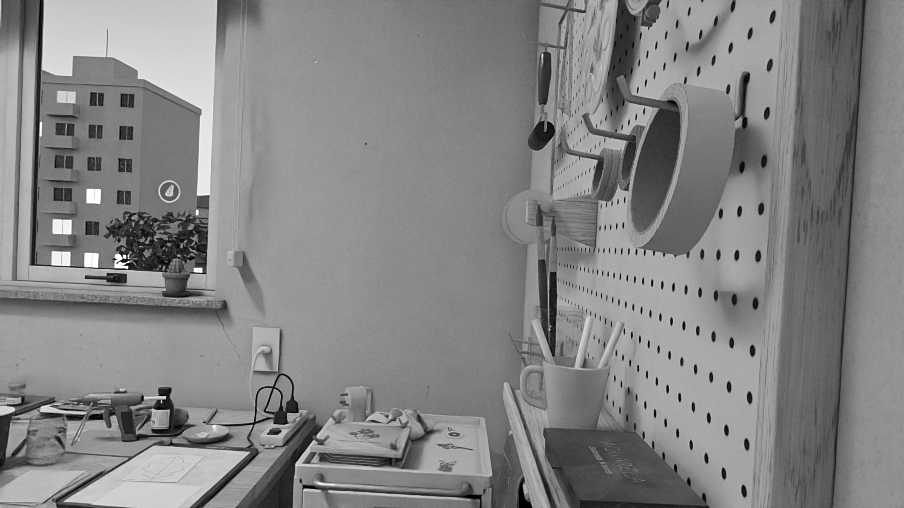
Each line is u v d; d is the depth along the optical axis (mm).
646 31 549
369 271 1696
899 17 259
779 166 293
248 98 1693
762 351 301
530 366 556
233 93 1694
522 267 1685
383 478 1167
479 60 1675
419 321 1696
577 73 892
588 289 743
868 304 270
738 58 358
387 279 1695
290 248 1700
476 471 1243
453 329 1694
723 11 383
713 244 381
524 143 1677
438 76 1679
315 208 1696
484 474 1170
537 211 667
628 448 441
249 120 1694
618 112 637
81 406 1573
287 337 1706
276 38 1687
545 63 993
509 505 907
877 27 273
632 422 534
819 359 286
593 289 715
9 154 1788
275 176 1696
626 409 554
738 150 352
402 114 1684
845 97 283
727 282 358
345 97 1686
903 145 253
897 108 258
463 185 1684
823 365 286
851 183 284
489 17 1672
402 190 1688
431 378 1698
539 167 1494
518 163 1679
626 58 615
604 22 606
